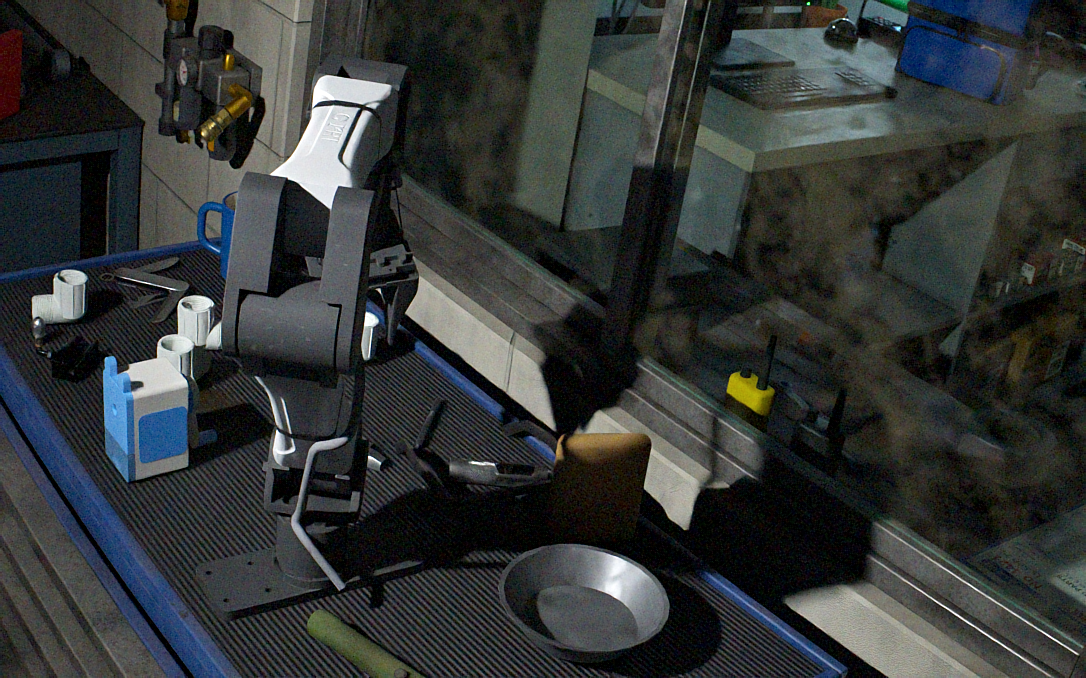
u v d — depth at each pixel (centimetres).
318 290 86.0
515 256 165.7
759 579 137.1
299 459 103.4
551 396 154.0
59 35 243.7
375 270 114.1
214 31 185.8
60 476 118.5
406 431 137.0
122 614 108.0
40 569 120.2
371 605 111.0
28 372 126.4
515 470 133.9
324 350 85.5
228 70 184.2
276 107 185.6
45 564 111.9
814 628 133.4
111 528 110.3
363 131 94.8
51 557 111.2
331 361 86.1
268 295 84.6
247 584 107.1
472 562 120.3
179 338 131.1
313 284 86.3
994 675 122.3
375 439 134.2
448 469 132.8
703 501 140.5
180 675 103.3
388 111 100.5
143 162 221.1
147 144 218.8
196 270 156.0
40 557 112.7
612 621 115.6
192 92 193.3
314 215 87.3
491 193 255.1
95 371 130.5
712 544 140.7
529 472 134.4
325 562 106.7
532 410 156.8
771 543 135.2
